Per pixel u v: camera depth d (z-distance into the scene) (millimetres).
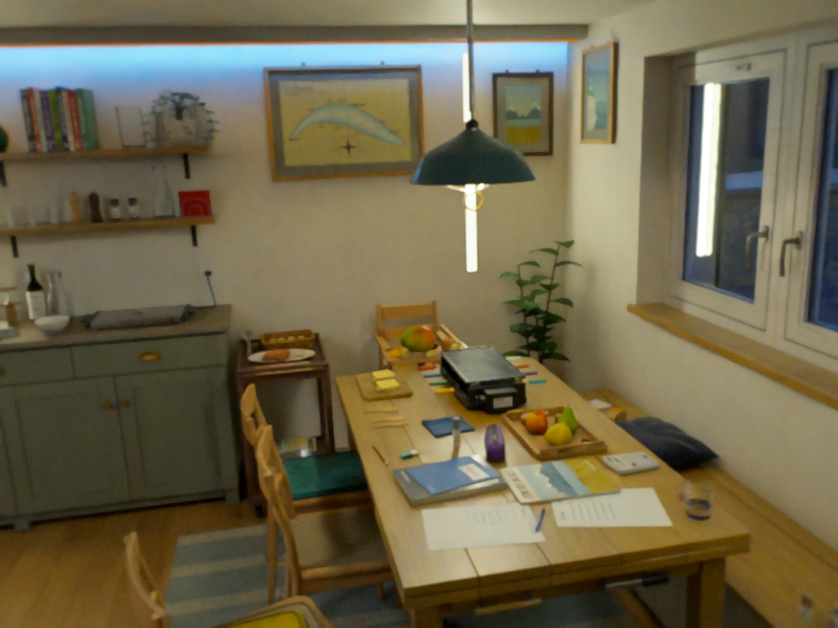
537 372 2970
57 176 3595
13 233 3425
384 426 2655
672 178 3311
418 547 1875
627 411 3499
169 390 3506
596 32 3629
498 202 4097
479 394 2756
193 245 3797
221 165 3745
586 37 3733
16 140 3523
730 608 2221
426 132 3928
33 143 3343
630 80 3340
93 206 3548
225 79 3660
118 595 2994
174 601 2935
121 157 3637
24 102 3299
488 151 2197
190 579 3078
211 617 2828
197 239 3799
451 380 3004
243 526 3494
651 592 2707
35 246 3643
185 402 3535
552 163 4114
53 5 2712
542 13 3304
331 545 2468
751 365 2601
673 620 2565
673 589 2547
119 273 3755
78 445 3472
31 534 3489
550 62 3986
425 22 3449
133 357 3429
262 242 3872
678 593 2516
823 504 2358
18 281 3662
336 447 4203
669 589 2575
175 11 2926
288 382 4069
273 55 3682
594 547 1847
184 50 3592
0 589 3063
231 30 3377
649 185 3348
